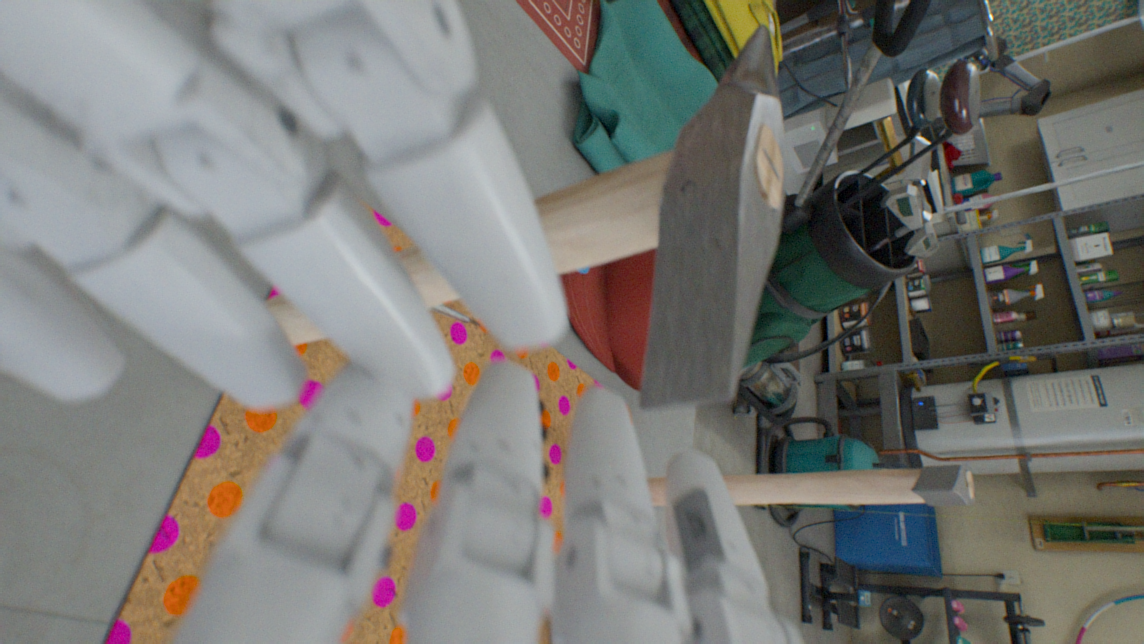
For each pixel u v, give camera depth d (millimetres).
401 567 400
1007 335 3615
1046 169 4285
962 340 4099
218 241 345
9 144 57
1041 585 3274
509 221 65
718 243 140
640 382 658
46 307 77
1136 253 3767
